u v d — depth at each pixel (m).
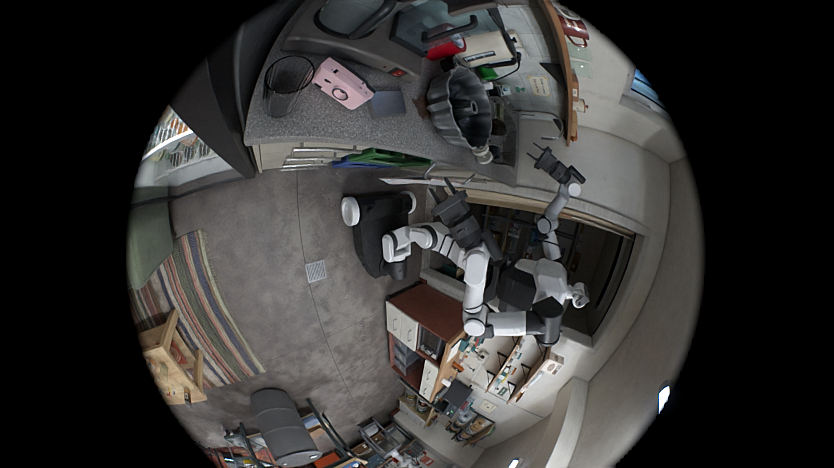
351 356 1.673
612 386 0.444
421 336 1.486
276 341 1.009
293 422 0.771
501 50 0.230
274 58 0.088
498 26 0.085
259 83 0.104
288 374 1.117
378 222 1.264
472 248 0.511
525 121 0.929
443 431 2.580
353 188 1.201
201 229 0.476
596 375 0.763
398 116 0.325
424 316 1.520
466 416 2.013
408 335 1.508
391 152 1.006
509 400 1.277
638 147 0.314
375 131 0.304
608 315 0.805
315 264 1.155
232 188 0.584
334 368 1.529
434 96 0.315
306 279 1.129
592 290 1.871
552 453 0.375
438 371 1.402
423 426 2.593
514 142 0.977
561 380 1.065
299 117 0.191
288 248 0.975
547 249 0.765
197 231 0.452
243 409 0.675
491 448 1.795
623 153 0.453
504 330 0.538
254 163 0.533
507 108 0.742
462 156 0.546
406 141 0.367
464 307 0.604
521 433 1.373
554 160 0.527
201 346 0.466
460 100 0.355
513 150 1.004
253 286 0.829
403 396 3.032
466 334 1.475
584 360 0.903
